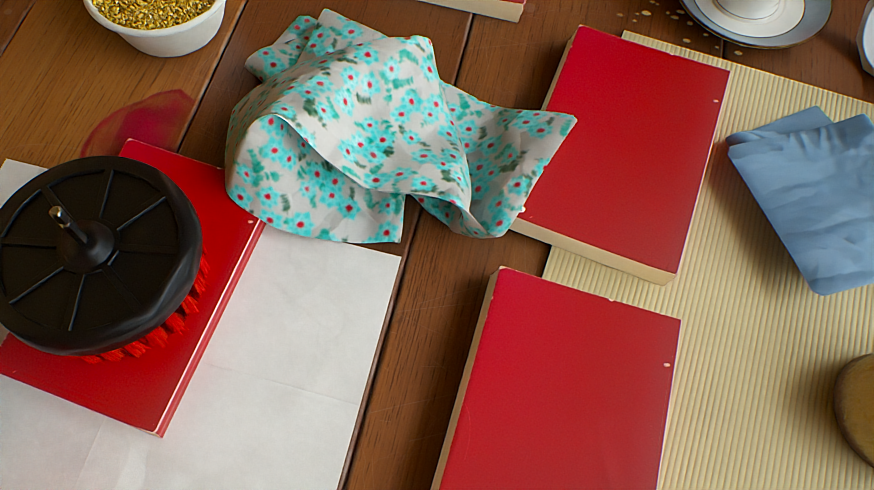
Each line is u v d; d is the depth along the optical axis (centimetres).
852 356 34.8
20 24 45.8
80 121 42.1
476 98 42.4
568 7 45.6
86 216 33.1
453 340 35.8
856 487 32.1
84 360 33.9
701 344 35.1
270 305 36.7
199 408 34.4
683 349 35.0
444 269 37.6
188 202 33.2
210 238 36.6
